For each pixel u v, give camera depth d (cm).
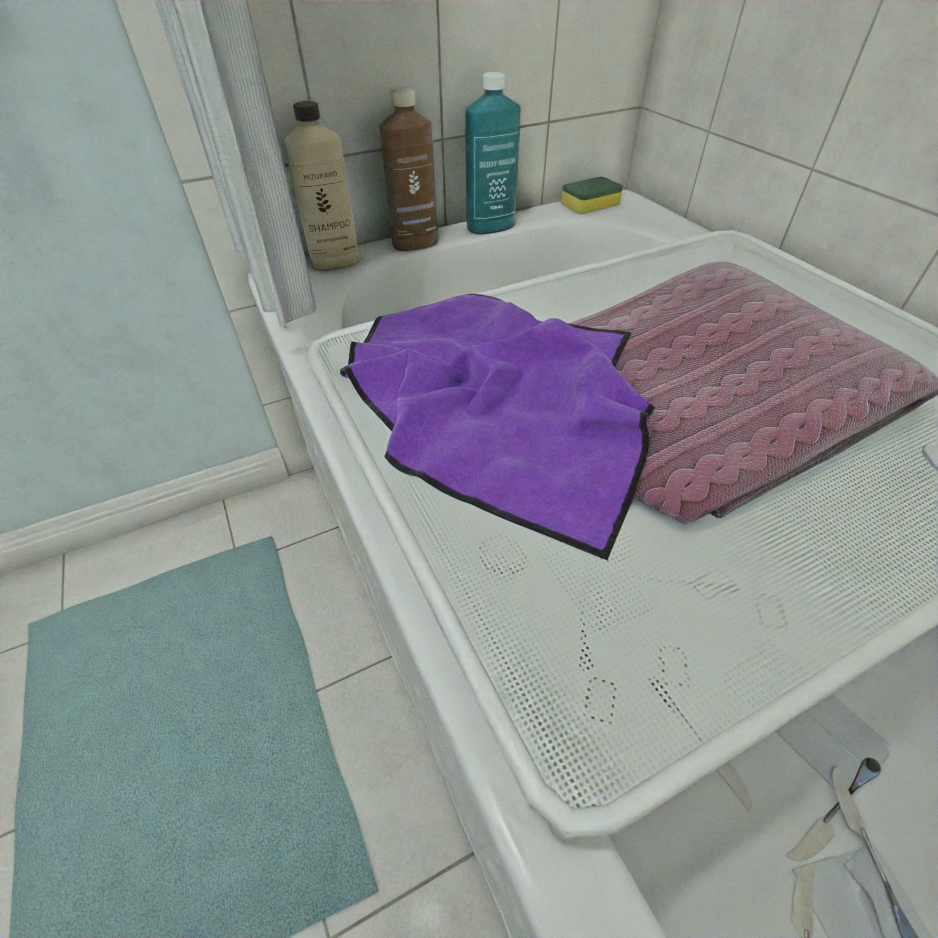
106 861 70.9
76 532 103.5
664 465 45.6
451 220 96.8
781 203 81.3
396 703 84.9
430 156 80.4
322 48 72.6
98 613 95.8
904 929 56.0
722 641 37.9
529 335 55.1
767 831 62.4
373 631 93.3
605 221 96.1
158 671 88.5
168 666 89.1
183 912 67.3
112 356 86.7
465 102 85.0
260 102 46.5
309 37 71.2
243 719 83.2
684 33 86.4
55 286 77.2
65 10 60.6
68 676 88.1
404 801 75.7
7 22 59.3
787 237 82.2
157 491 106.2
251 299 90.1
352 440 52.1
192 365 93.6
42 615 96.2
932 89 61.3
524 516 45.4
